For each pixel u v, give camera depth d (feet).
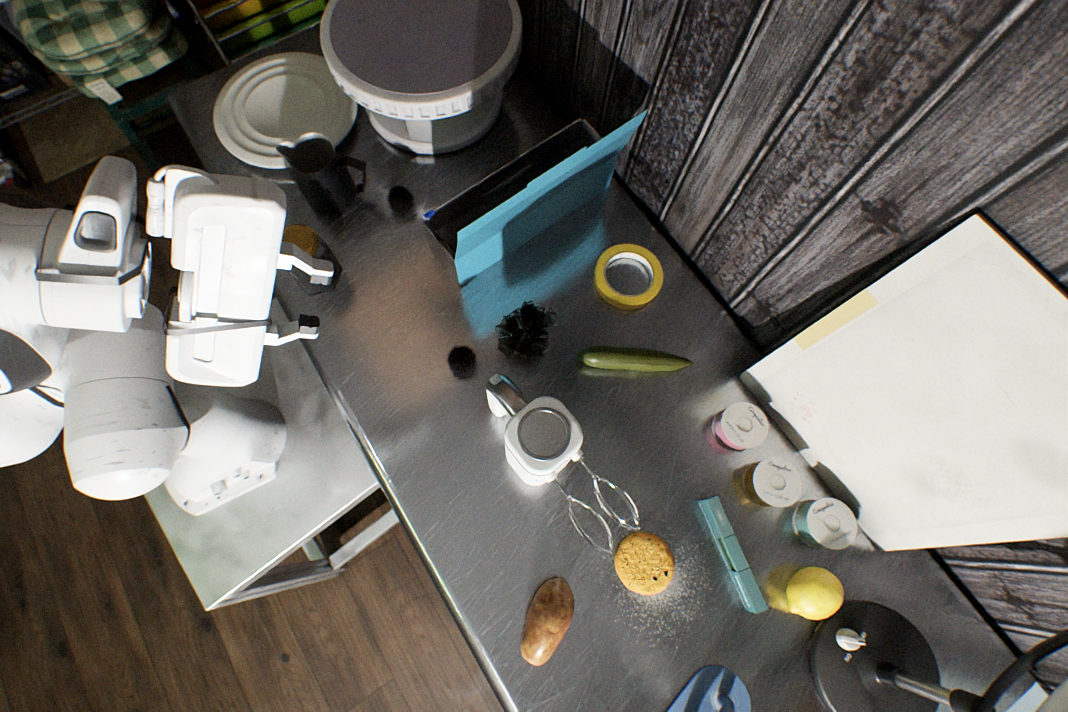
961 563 2.368
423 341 2.776
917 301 1.779
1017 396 1.655
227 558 3.003
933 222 1.669
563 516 2.497
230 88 3.203
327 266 1.554
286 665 4.863
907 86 1.523
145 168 6.600
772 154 2.075
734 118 2.150
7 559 5.152
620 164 3.055
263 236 1.375
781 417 2.583
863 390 2.119
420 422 2.639
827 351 2.178
